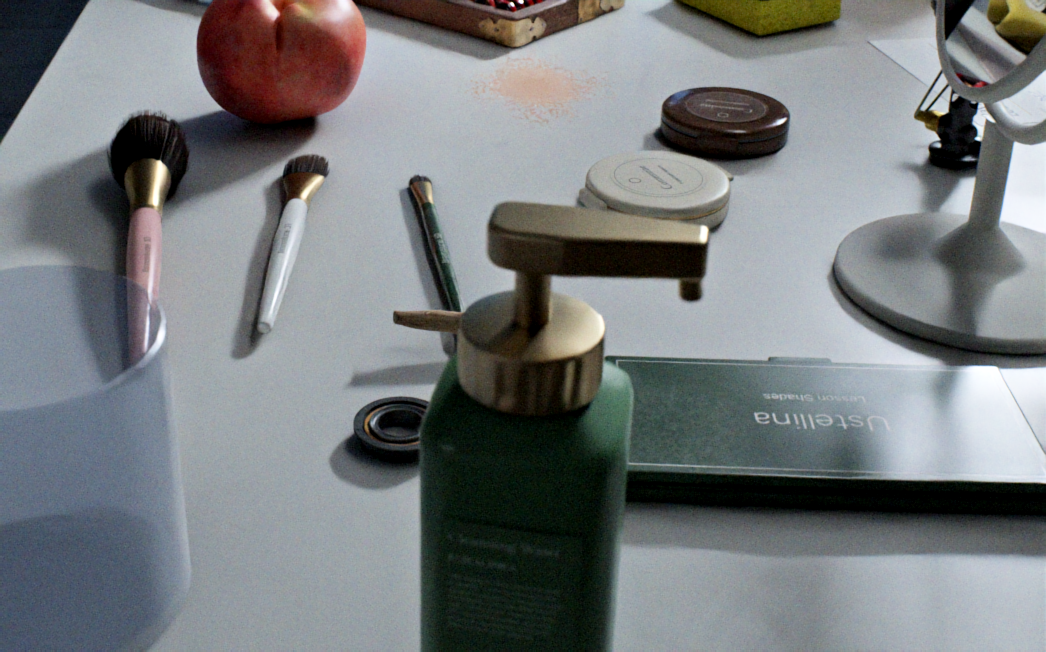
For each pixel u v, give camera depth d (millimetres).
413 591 426
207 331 574
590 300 592
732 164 719
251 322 581
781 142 732
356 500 469
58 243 651
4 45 3276
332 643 406
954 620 406
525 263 315
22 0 3613
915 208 667
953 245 584
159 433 507
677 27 928
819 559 435
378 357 553
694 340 560
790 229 649
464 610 340
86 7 998
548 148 744
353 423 499
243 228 662
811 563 433
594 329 328
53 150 755
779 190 689
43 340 570
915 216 640
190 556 444
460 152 741
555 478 318
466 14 916
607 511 323
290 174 699
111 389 535
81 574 436
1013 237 609
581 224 316
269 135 768
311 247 643
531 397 320
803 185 694
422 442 330
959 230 587
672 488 461
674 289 599
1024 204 668
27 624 415
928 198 676
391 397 514
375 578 432
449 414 331
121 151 684
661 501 463
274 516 462
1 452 498
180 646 406
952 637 400
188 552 445
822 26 925
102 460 492
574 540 323
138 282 584
